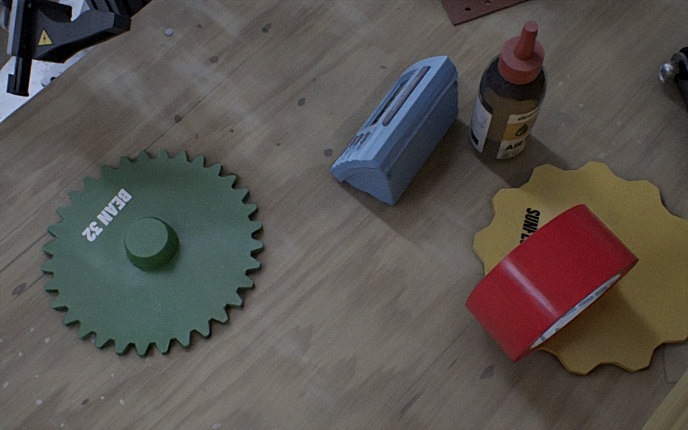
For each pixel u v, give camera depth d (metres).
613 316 0.573
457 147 0.641
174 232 0.606
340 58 0.680
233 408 0.561
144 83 0.676
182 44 0.692
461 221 0.614
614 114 0.648
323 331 0.582
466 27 0.689
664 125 0.643
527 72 0.528
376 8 0.700
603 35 0.680
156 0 0.712
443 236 0.610
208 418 0.559
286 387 0.566
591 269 0.475
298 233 0.615
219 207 0.619
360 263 0.603
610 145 0.637
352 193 0.627
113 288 0.595
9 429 0.561
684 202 0.615
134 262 0.595
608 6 0.693
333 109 0.660
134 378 0.573
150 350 0.581
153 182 0.630
